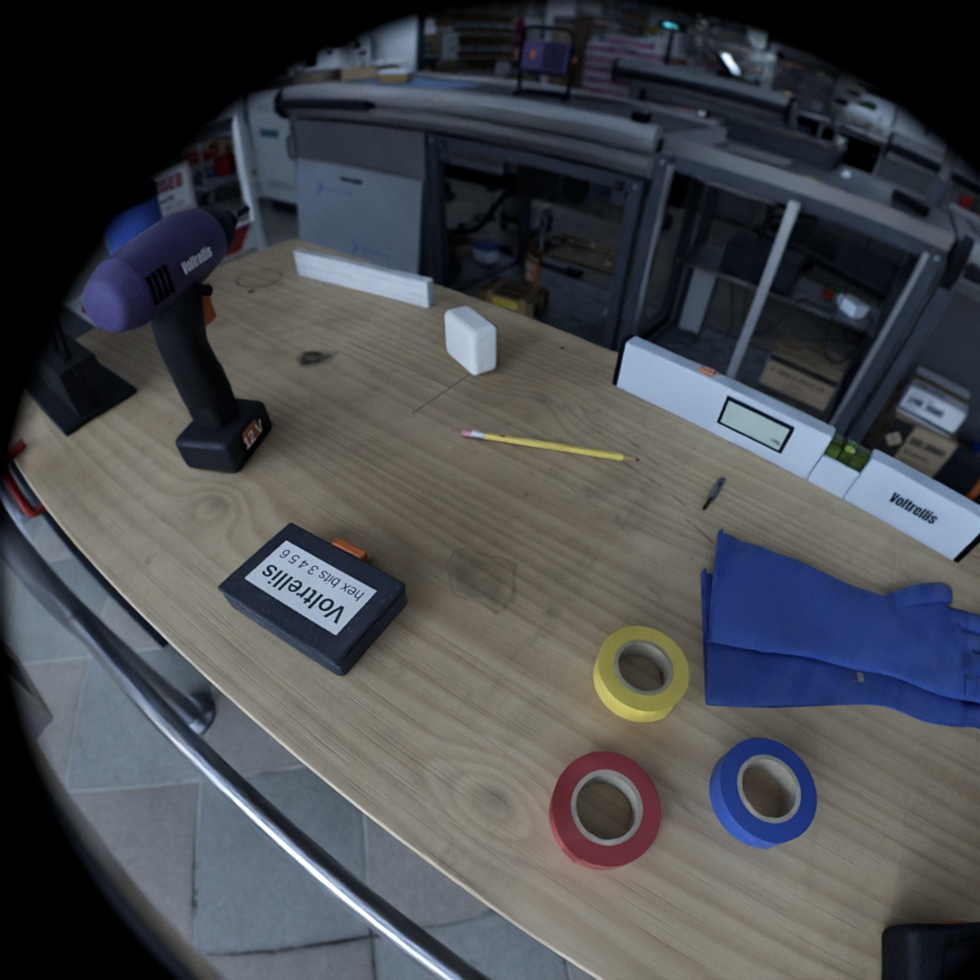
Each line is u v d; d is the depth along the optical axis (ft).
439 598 1.193
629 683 1.110
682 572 1.326
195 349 1.132
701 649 1.185
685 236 6.016
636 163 4.042
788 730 1.079
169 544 1.197
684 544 1.390
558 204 6.173
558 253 8.989
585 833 0.855
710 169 3.964
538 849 0.885
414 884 2.841
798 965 0.794
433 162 5.064
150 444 1.413
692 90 10.006
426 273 6.126
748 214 11.475
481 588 1.224
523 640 1.148
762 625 1.188
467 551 1.290
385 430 1.552
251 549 1.218
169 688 2.921
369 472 1.429
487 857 0.867
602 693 1.060
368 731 0.981
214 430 1.315
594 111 4.514
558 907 0.828
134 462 1.360
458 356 1.787
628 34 29.527
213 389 1.229
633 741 1.030
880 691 1.157
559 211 10.775
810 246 8.452
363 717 0.997
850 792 1.003
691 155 3.947
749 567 1.294
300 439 1.487
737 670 1.146
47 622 3.494
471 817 0.906
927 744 1.086
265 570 1.092
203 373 1.182
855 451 1.508
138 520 1.231
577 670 1.116
